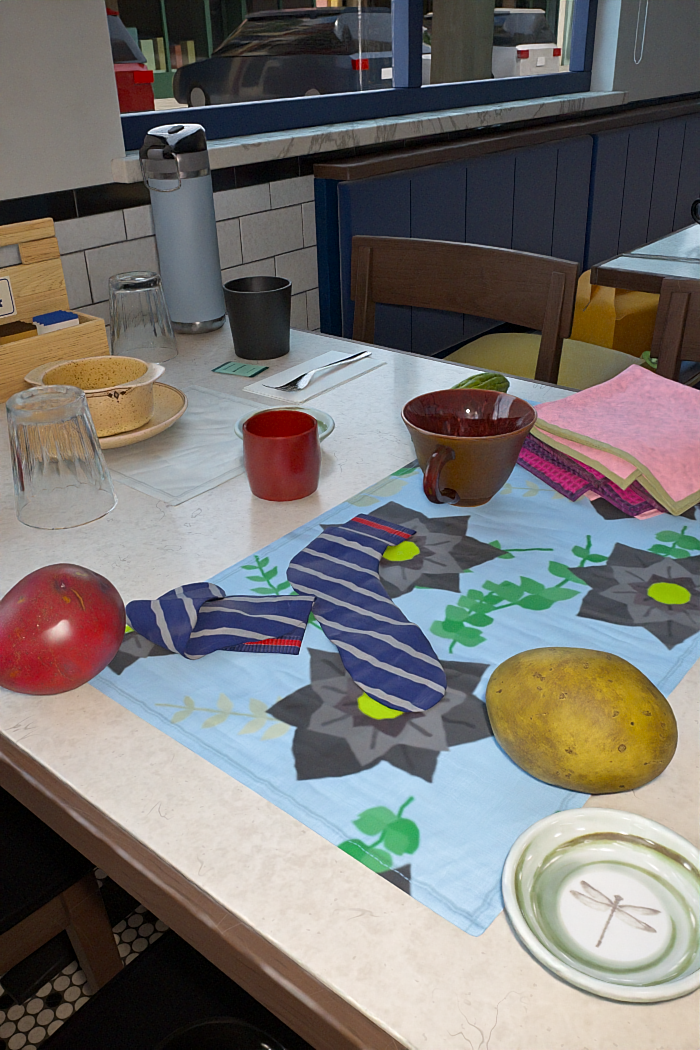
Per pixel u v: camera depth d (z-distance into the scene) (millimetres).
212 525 727
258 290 1126
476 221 1923
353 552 672
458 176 1826
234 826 447
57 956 1178
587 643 571
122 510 755
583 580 636
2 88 1119
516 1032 350
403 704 520
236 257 1503
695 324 1163
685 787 461
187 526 726
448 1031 351
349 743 496
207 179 1122
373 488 776
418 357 1091
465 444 676
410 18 1753
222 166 1380
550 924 381
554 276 1267
